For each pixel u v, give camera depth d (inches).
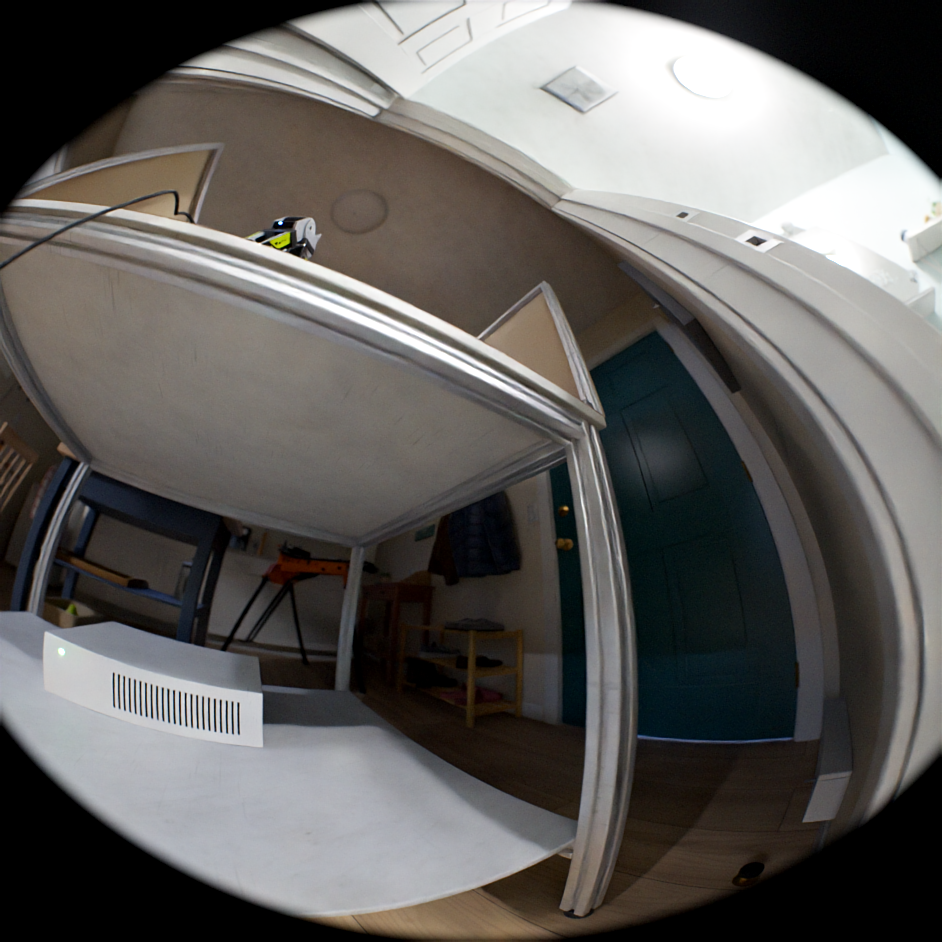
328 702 22.98
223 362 11.85
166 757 4.39
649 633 33.37
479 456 20.20
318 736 14.27
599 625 10.70
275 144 22.22
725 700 20.81
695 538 34.63
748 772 9.61
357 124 22.50
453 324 71.59
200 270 6.16
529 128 25.57
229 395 14.13
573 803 12.42
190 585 27.77
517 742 28.35
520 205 42.29
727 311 8.65
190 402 14.32
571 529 52.37
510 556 55.38
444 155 31.63
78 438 16.83
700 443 38.79
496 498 61.08
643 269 23.51
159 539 60.93
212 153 9.20
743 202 30.68
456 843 4.33
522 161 25.28
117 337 8.58
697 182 30.09
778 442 22.45
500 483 21.31
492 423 16.93
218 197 29.70
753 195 28.03
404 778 10.28
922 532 2.42
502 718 38.91
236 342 10.86
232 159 21.96
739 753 13.62
